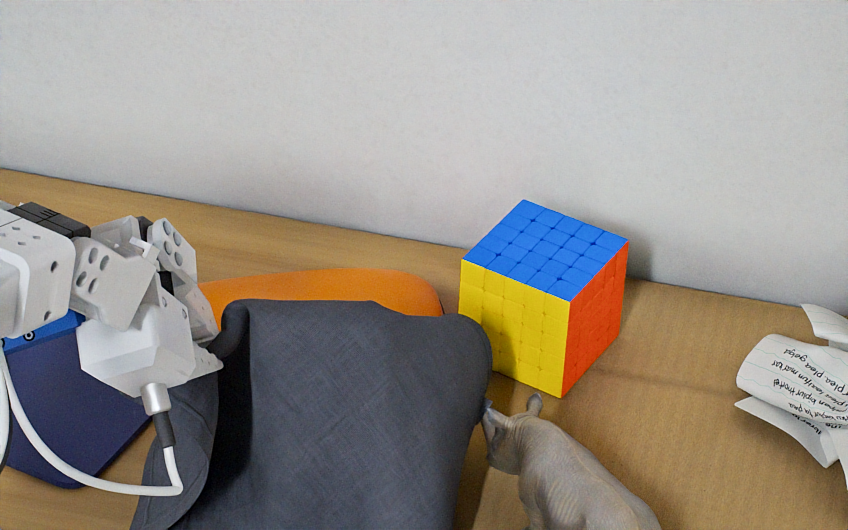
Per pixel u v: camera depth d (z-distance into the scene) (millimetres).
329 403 1118
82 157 1389
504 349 1258
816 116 1263
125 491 1024
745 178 1295
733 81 1262
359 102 1323
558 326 1230
